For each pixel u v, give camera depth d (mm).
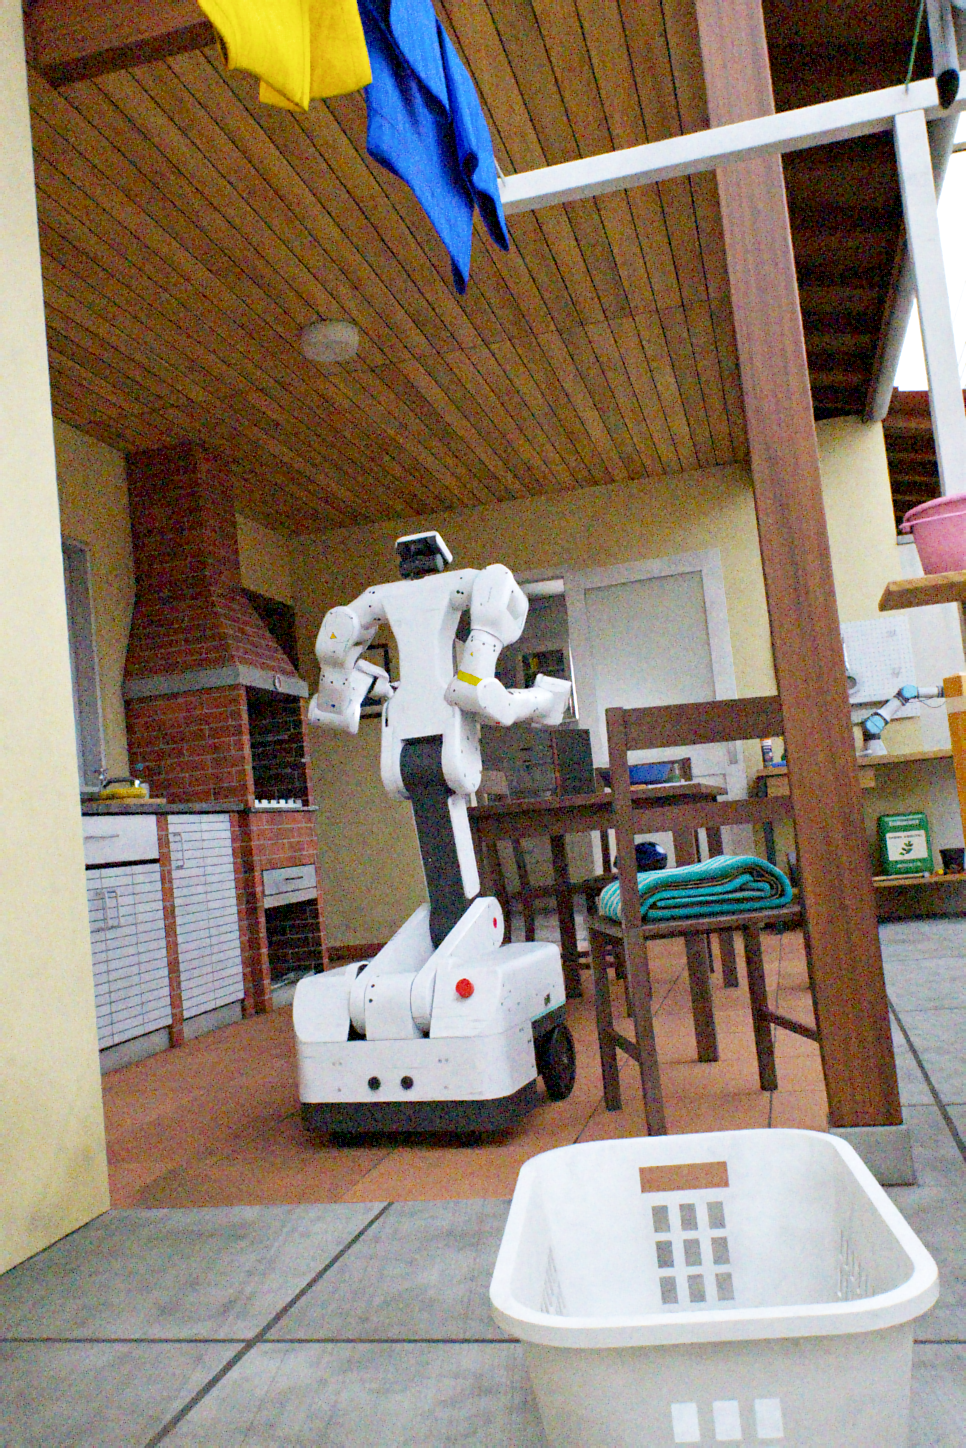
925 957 4920
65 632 2567
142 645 5563
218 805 5037
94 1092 2472
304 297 4324
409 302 4451
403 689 3134
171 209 3651
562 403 5685
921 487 8297
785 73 3680
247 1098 3454
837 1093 2157
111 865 4619
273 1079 3703
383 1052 2714
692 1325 991
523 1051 2753
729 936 4645
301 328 4581
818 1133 1505
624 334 4945
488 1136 2750
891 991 4181
